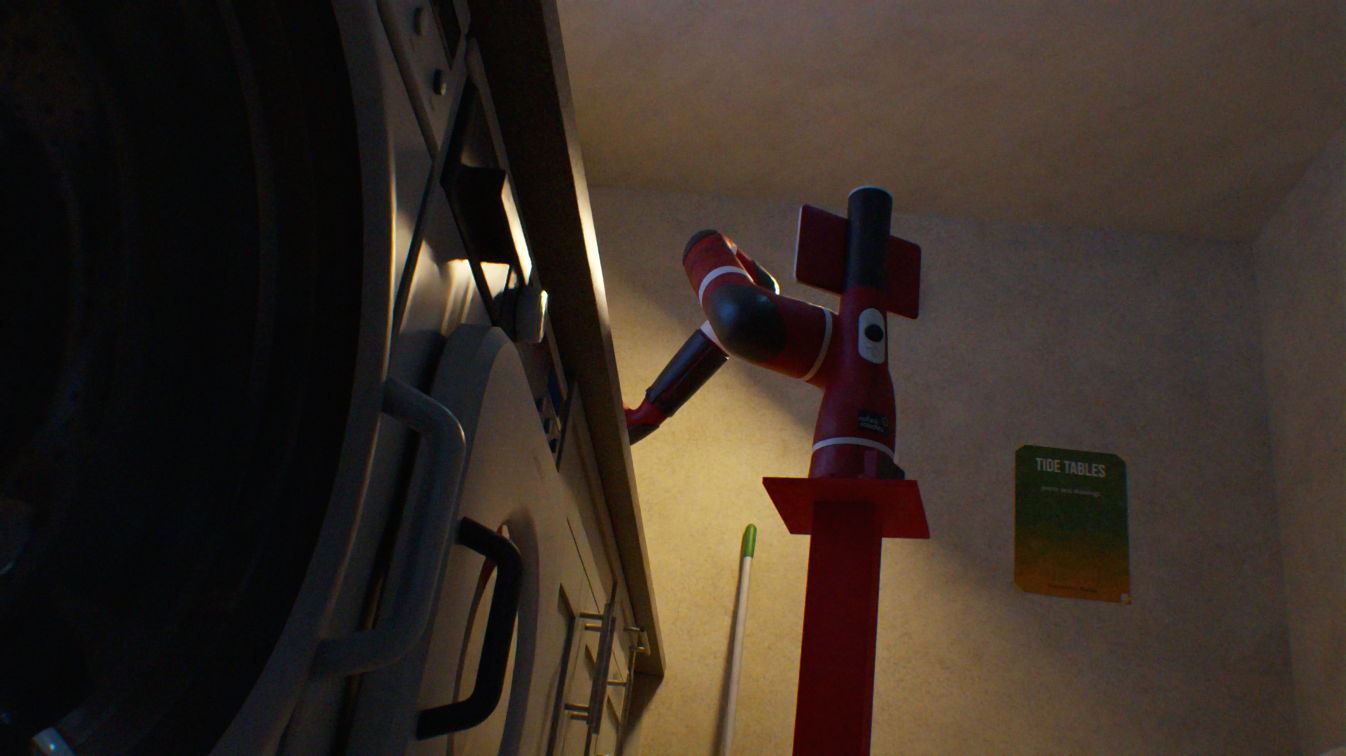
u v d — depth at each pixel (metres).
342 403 0.551
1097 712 2.903
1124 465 3.176
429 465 0.575
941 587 3.056
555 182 1.046
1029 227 3.514
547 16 0.866
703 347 2.445
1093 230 3.500
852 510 1.844
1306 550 2.914
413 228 0.748
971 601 3.037
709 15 2.916
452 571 0.761
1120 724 2.889
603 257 3.539
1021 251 3.480
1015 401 3.273
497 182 0.864
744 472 3.220
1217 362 3.296
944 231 3.522
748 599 3.067
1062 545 3.087
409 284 0.754
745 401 3.311
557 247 1.146
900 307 2.111
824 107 3.171
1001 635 2.996
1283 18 2.672
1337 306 2.885
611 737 2.308
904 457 3.217
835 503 1.857
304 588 0.519
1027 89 2.998
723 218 3.579
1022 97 3.028
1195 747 2.857
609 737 2.271
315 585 0.525
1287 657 2.939
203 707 0.455
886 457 1.871
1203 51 2.797
